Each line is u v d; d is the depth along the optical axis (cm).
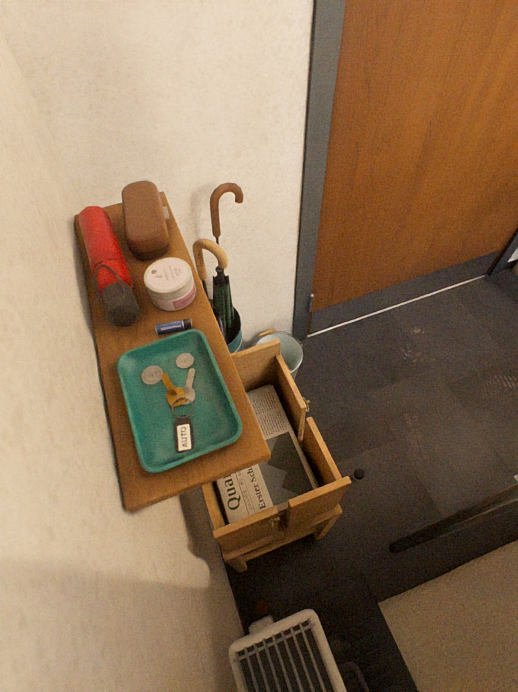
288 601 121.2
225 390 46.2
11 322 30.3
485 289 184.4
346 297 161.5
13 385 27.2
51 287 43.7
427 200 131.7
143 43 71.0
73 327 47.0
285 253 127.8
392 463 142.5
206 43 74.4
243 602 121.8
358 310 173.0
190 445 44.2
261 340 154.7
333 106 93.4
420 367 163.6
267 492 87.6
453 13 86.1
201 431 45.3
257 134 92.3
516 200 149.5
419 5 82.3
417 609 117.5
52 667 20.9
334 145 102.0
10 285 32.5
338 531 131.2
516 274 187.3
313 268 136.8
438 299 182.8
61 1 62.9
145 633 36.4
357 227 130.1
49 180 61.6
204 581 79.3
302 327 165.3
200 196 100.0
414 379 160.7
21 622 19.7
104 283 54.0
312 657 57.0
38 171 56.2
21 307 33.3
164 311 56.3
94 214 61.8
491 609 116.8
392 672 107.1
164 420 46.4
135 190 65.1
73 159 82.3
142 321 55.5
